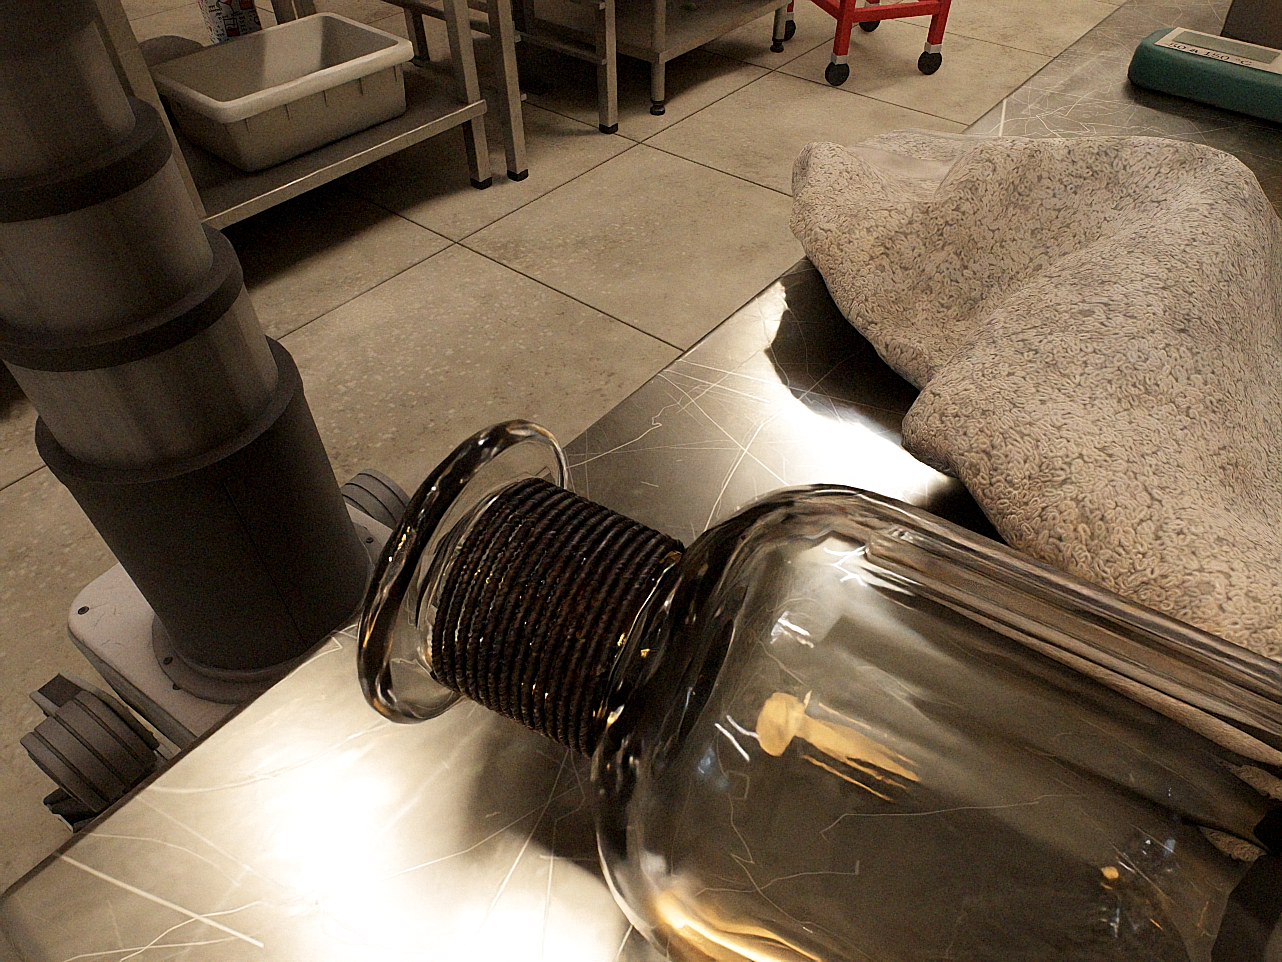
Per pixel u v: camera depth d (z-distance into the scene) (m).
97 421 0.494
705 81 2.585
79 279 0.444
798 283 0.259
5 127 0.397
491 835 0.142
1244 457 0.169
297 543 0.614
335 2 3.091
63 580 1.252
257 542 0.586
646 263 1.865
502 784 0.148
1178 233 0.190
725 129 2.347
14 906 0.134
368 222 1.985
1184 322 0.175
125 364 0.473
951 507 0.194
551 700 0.114
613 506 0.194
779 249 1.908
